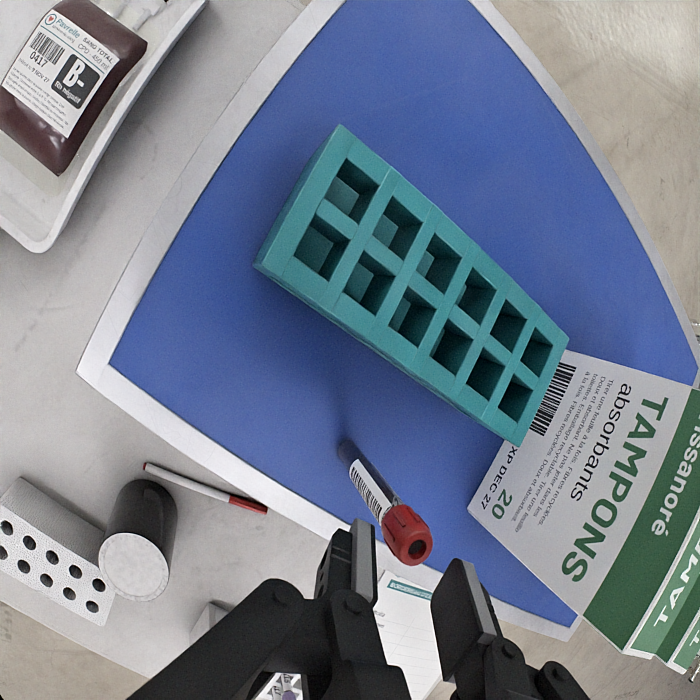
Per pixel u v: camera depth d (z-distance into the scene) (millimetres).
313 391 233
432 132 233
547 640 1842
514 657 97
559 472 228
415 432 258
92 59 297
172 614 442
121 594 322
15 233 293
